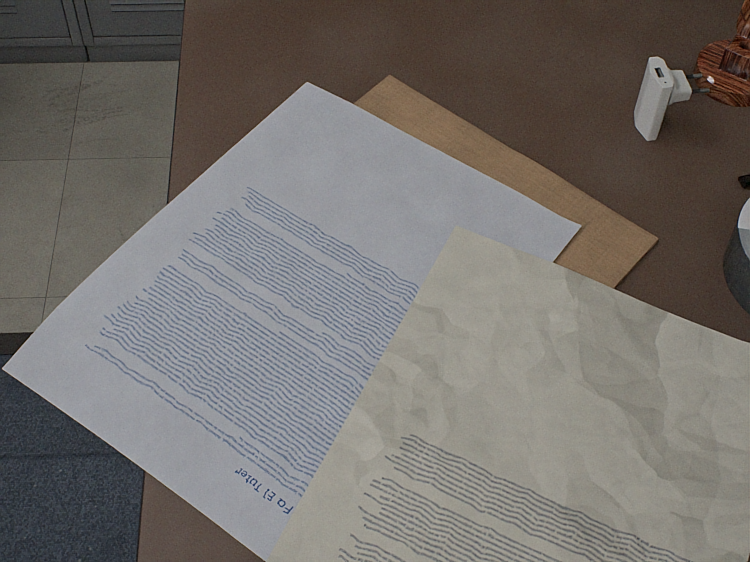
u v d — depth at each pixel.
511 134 1.038
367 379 0.867
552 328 0.900
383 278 0.926
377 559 0.780
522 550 0.790
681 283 0.937
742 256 0.901
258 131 1.033
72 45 2.122
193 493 0.809
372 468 0.821
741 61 1.049
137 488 1.625
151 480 0.818
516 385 0.868
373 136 1.027
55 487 1.624
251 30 1.120
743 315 0.918
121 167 2.005
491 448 0.835
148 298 0.913
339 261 0.936
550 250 0.946
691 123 1.051
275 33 1.117
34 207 1.945
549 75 1.088
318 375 0.867
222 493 0.808
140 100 2.109
